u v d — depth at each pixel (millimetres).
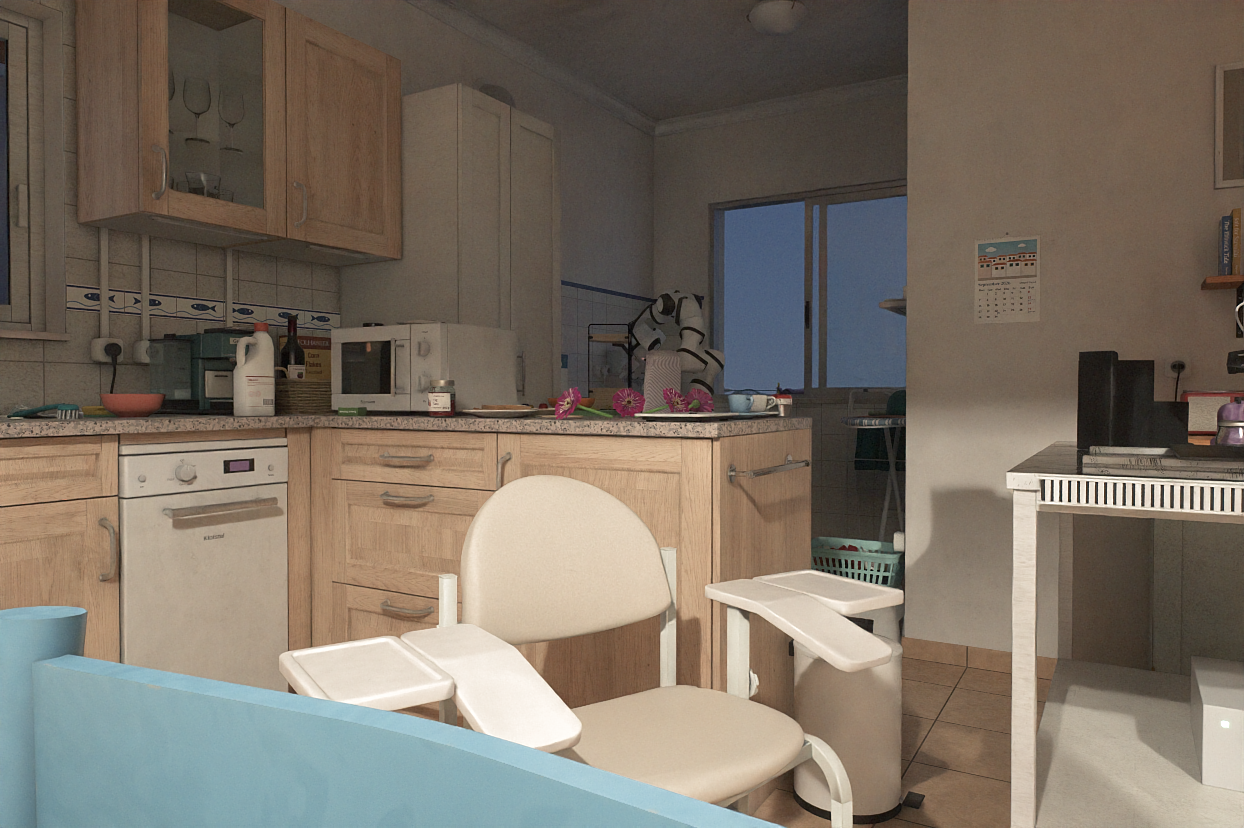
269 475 2295
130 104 2273
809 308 4898
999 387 2953
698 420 1807
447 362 2346
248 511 2246
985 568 2984
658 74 4523
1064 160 2842
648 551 1471
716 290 5228
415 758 250
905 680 2872
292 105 2651
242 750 279
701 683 1801
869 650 1229
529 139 3255
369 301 3151
